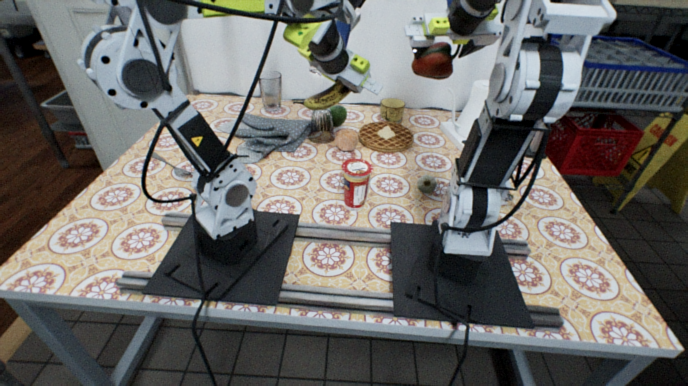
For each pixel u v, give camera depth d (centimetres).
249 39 121.3
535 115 39.7
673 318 147.0
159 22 38.5
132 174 91.1
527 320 58.1
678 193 199.0
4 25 340.0
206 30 121.2
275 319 62.2
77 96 150.9
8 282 63.8
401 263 66.6
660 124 190.8
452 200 56.4
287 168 96.3
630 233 187.5
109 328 132.6
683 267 169.9
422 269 64.4
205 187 55.5
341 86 73.2
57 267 66.9
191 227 71.7
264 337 132.5
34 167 210.7
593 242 78.6
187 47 123.9
